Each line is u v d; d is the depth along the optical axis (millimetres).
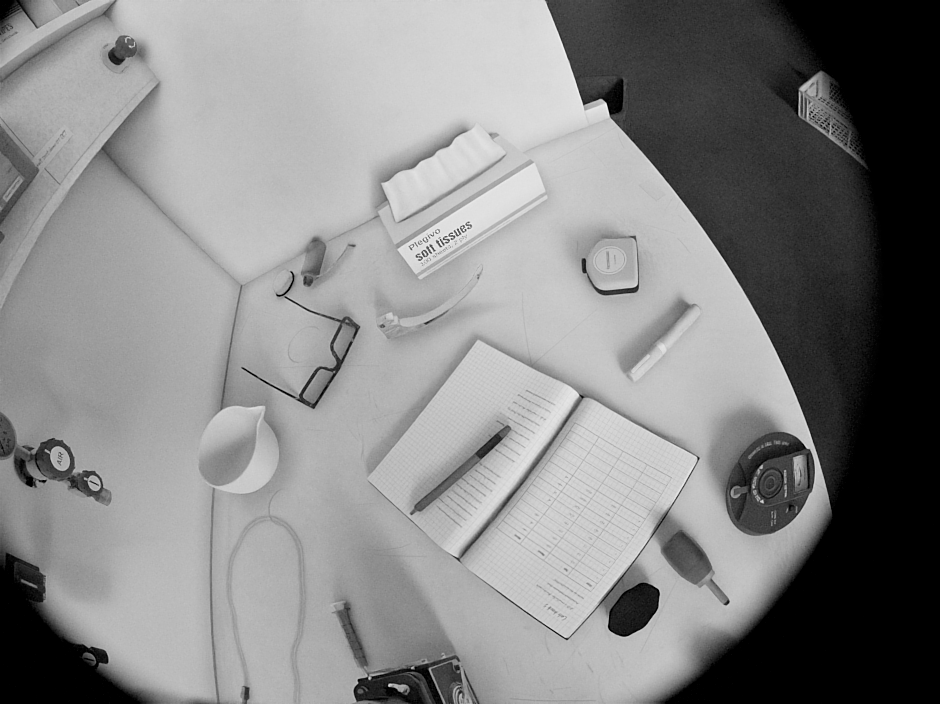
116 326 555
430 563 408
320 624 406
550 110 663
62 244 493
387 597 401
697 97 1780
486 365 509
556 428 428
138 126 602
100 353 510
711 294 421
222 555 524
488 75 615
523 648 305
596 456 386
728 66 1784
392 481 475
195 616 437
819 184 1153
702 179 1519
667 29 2252
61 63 352
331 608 416
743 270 1227
